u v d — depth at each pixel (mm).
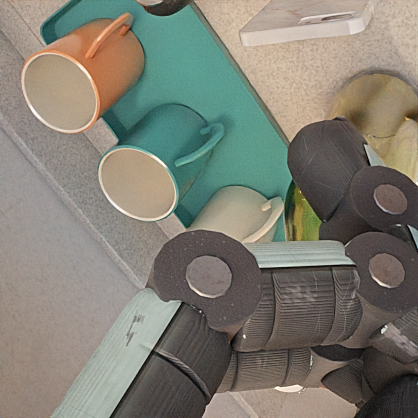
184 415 115
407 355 141
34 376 563
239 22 563
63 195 653
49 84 599
